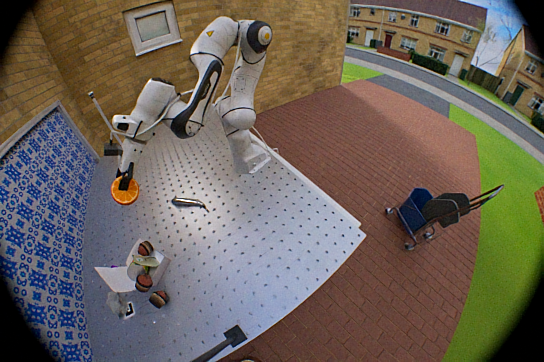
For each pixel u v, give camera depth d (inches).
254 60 22.20
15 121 13.15
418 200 53.42
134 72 56.63
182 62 69.34
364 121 111.92
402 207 52.05
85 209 27.72
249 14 72.83
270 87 115.05
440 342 22.81
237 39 19.00
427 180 70.68
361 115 118.22
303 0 83.11
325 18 102.52
